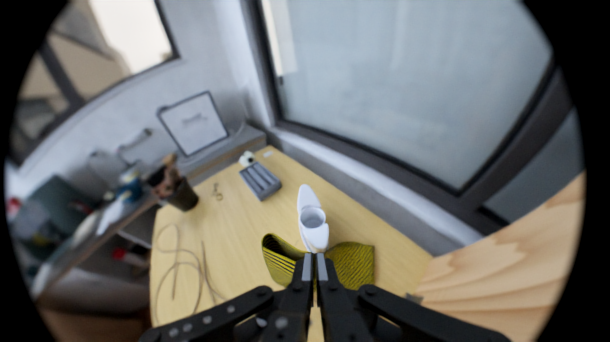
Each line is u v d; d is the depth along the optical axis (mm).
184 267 204
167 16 276
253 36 378
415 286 133
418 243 285
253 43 397
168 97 525
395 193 279
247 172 396
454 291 69
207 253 227
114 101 330
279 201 309
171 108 369
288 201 305
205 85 626
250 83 584
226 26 409
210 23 422
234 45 469
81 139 262
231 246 237
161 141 615
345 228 235
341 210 265
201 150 540
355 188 417
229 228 269
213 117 501
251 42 390
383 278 157
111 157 425
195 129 476
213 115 496
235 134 606
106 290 265
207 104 454
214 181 408
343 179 446
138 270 434
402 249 181
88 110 240
